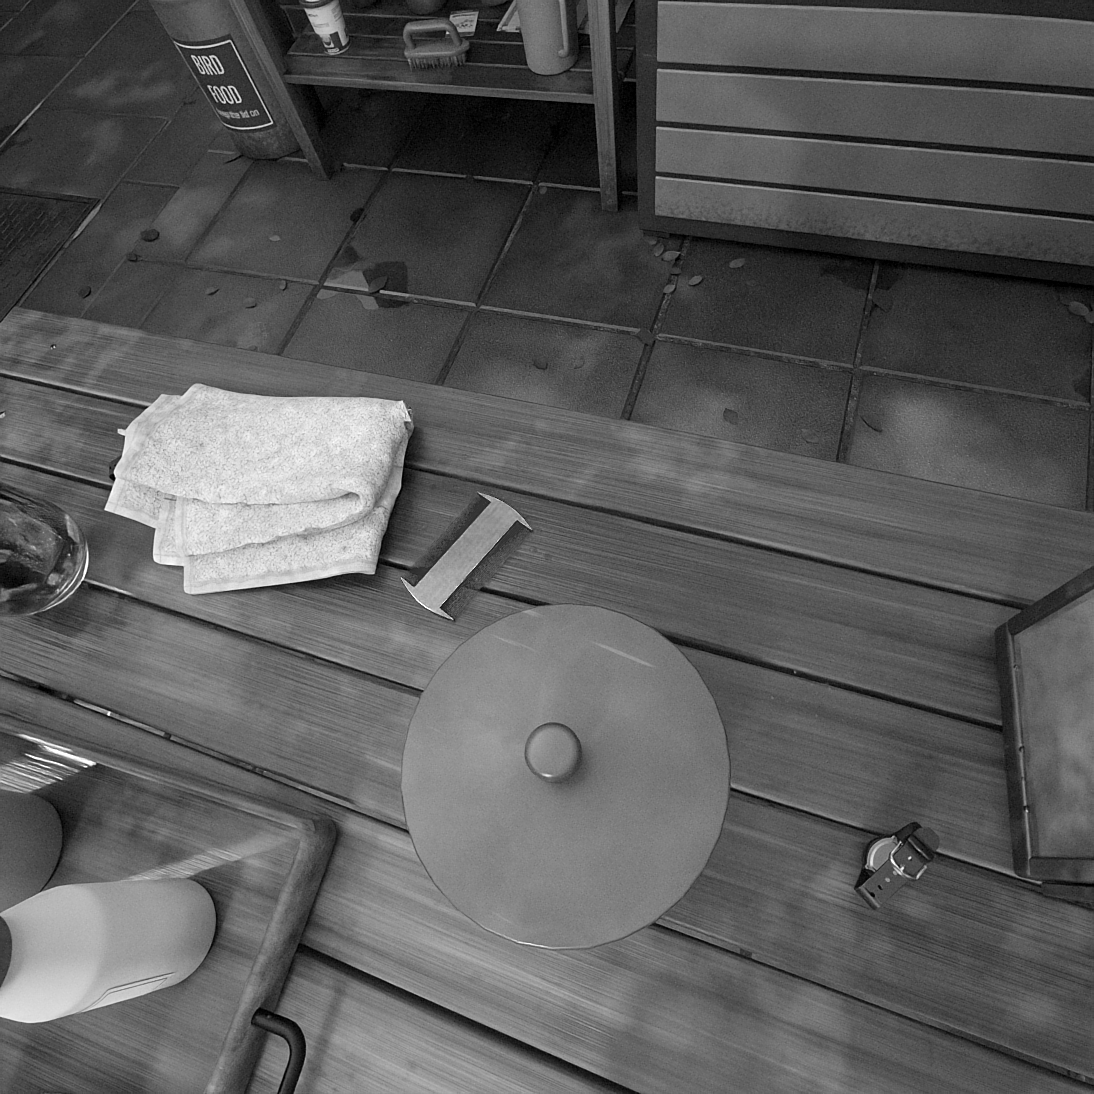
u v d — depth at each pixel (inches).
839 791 14.12
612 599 16.58
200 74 67.26
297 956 14.19
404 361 59.67
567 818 11.65
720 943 38.28
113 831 15.51
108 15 94.71
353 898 14.50
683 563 16.72
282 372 21.19
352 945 14.12
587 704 12.43
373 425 17.96
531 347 58.41
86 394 22.37
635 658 12.75
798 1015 12.61
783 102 47.26
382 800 15.29
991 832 13.43
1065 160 45.00
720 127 50.50
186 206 73.51
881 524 16.44
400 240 66.43
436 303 62.39
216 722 16.60
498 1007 13.31
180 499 18.33
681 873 11.18
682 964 13.20
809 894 13.40
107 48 90.66
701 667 15.59
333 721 16.21
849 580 15.98
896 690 14.81
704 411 53.30
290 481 17.62
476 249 64.43
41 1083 13.55
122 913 11.90
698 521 17.13
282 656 17.10
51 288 70.70
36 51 93.30
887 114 45.81
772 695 15.12
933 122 45.35
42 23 96.80
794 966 12.97
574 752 10.99
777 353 54.85
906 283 56.01
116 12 94.75
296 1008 13.77
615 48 51.75
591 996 13.18
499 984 13.47
